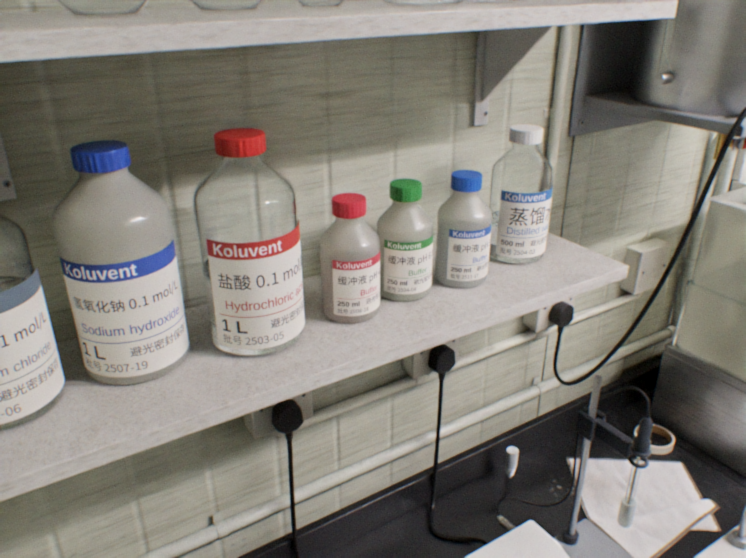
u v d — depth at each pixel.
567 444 1.206
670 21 0.838
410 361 0.946
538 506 1.068
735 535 0.978
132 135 0.646
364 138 0.793
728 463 1.149
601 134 1.029
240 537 0.925
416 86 0.807
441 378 0.958
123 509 0.801
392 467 1.051
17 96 0.581
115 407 0.578
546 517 1.047
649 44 0.879
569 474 1.135
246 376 0.621
